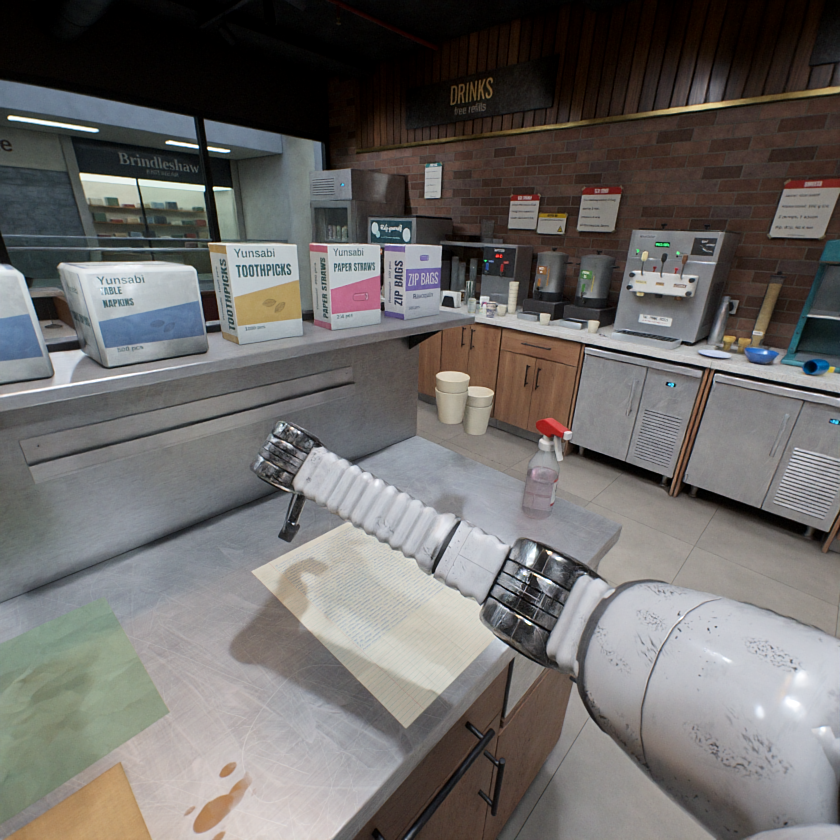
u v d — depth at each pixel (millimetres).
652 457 2899
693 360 2560
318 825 493
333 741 573
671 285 2713
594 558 935
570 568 375
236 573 841
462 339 3644
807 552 2408
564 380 3171
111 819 489
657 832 1247
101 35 3555
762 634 233
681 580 2169
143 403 824
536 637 362
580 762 1402
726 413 2536
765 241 2789
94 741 564
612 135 3197
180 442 881
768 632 233
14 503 730
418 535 451
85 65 3541
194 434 897
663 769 239
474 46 3682
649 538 2465
